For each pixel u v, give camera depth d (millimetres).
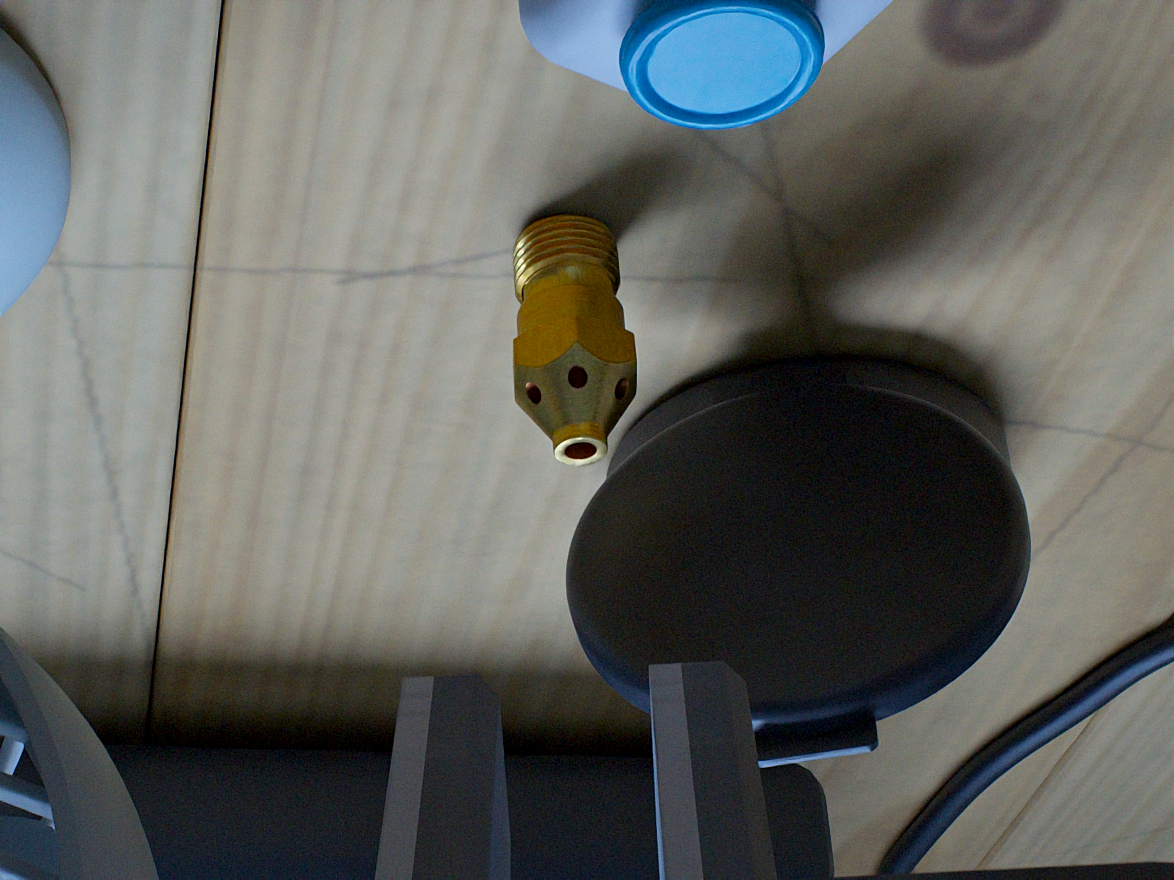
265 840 461
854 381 384
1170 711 497
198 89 330
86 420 393
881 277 373
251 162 344
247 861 459
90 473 406
